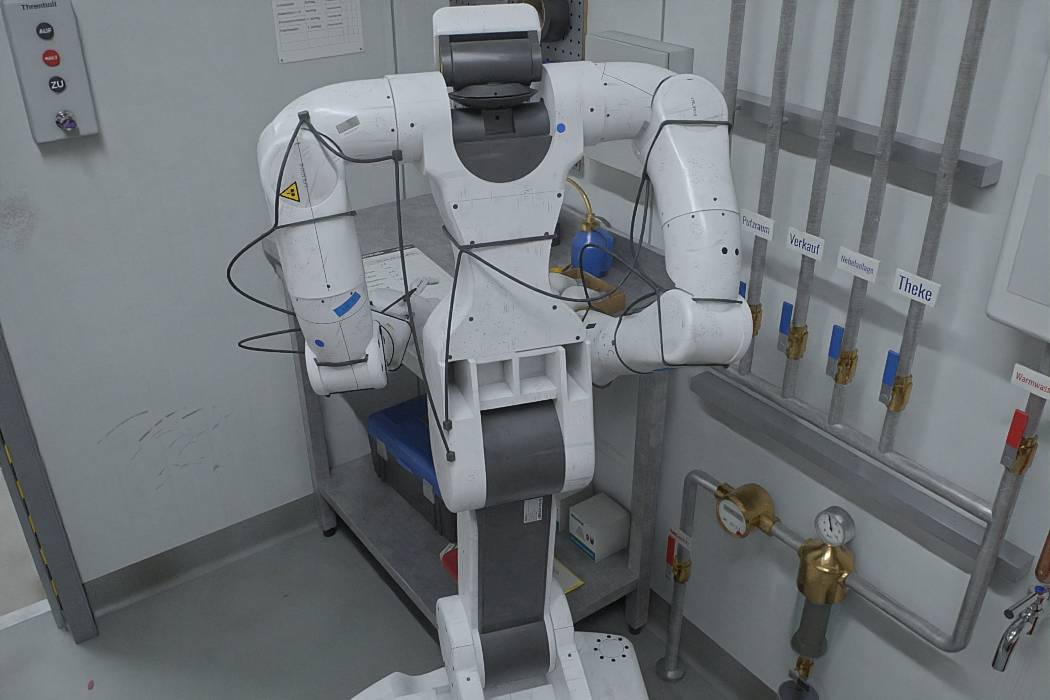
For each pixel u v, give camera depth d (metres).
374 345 1.154
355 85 1.036
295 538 2.582
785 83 1.410
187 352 2.199
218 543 2.467
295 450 2.500
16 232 1.866
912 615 1.509
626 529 2.219
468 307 1.143
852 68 1.387
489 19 1.085
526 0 1.864
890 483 1.532
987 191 1.270
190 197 2.055
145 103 1.917
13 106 1.771
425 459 2.263
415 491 2.329
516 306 1.156
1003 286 1.181
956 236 1.329
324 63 2.114
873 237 1.360
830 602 1.627
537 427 1.218
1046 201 1.102
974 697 1.541
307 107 1.020
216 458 2.363
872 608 1.677
